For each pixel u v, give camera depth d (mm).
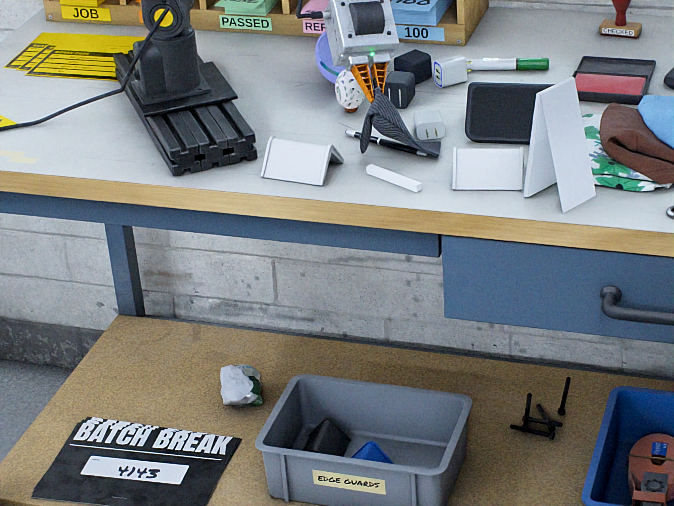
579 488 2494
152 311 3132
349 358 2861
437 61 2269
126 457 2638
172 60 2172
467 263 1986
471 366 2812
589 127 2085
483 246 1966
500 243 1956
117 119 2258
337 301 2977
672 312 1930
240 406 2742
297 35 2491
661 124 2005
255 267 2996
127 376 2857
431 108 2220
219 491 2547
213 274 3036
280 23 2489
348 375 2813
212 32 2529
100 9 2579
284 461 2462
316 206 2009
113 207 2142
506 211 1942
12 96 2356
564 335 2857
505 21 2488
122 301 3031
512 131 2098
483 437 2627
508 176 1990
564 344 2867
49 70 2430
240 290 3036
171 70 2180
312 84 2321
